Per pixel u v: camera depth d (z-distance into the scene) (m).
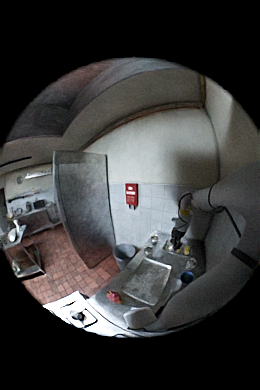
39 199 1.857
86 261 1.019
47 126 0.163
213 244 0.414
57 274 0.671
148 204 1.002
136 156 0.950
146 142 0.832
